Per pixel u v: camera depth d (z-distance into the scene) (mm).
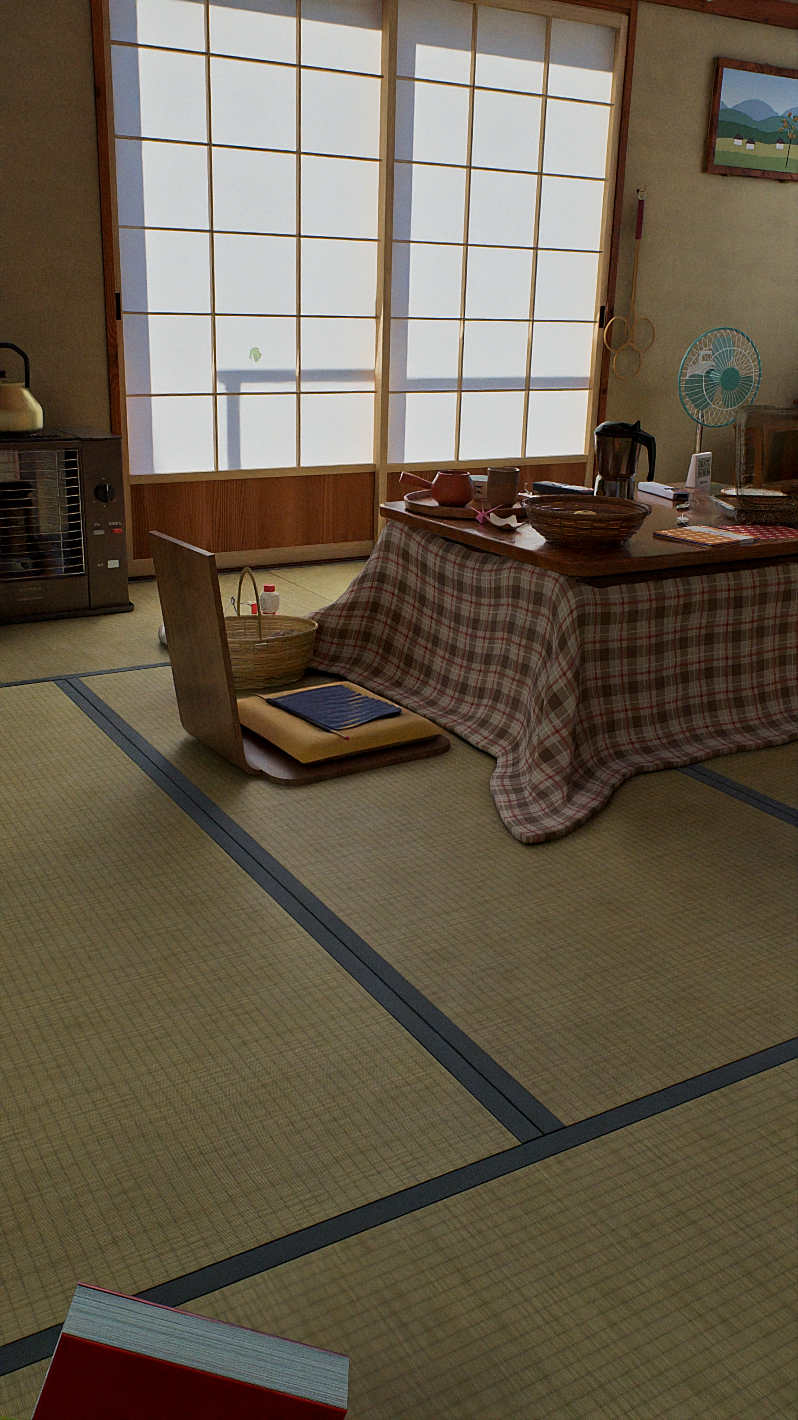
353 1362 997
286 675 2722
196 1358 808
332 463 3994
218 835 1965
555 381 4312
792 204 4592
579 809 2069
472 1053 1411
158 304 3555
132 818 2021
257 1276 1082
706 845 1976
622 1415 955
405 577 2693
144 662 2882
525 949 1642
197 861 1873
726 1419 954
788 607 2516
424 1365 995
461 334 4045
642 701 2352
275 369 3798
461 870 1867
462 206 3927
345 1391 825
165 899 1753
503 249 4050
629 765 2275
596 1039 1445
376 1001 1511
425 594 2648
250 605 3111
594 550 2300
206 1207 1162
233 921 1696
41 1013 1468
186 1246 1114
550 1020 1481
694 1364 1003
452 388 4106
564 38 3937
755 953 1648
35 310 3332
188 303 3599
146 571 3750
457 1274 1090
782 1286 1086
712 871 1885
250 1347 832
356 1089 1342
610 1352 1013
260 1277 1081
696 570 2376
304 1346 847
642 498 2945
